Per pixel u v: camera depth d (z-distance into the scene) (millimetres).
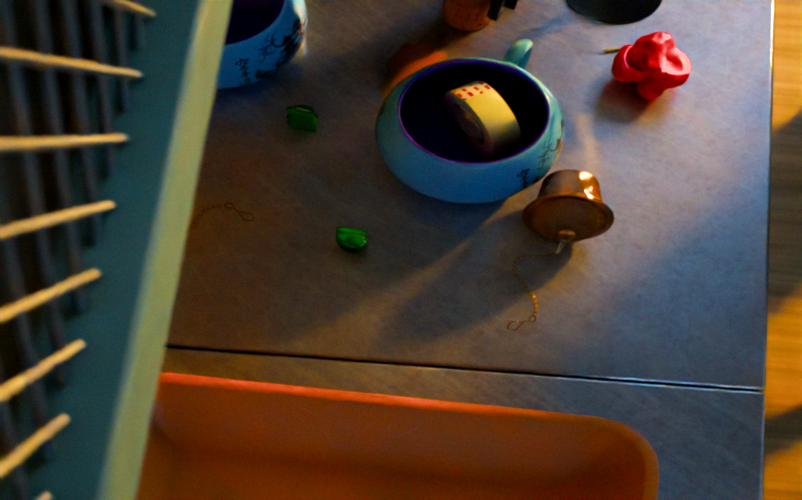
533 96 931
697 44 981
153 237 264
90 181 252
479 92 895
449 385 885
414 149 877
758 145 952
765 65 976
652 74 942
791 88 1191
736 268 918
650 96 945
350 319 900
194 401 843
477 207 931
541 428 835
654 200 935
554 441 841
